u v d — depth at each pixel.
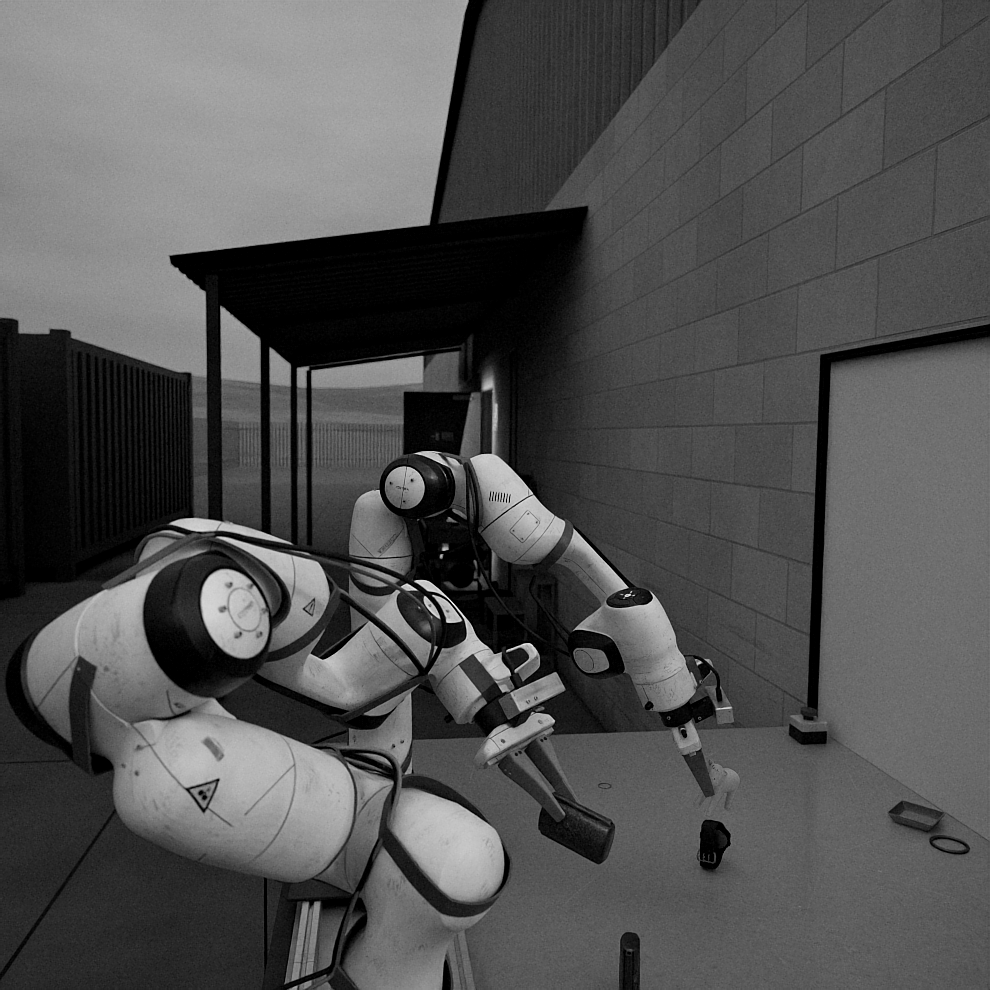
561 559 1.424
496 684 1.015
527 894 1.428
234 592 0.616
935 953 1.276
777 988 1.191
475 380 10.374
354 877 0.786
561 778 1.004
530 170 7.297
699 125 3.216
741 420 2.843
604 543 4.535
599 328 4.644
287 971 1.217
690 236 3.306
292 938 1.296
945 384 1.764
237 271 4.828
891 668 1.946
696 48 3.248
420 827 0.766
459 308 8.196
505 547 1.357
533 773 0.982
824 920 1.361
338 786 0.720
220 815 0.623
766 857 1.564
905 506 1.896
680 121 3.416
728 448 2.947
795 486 2.477
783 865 1.535
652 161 3.761
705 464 3.151
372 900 0.774
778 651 2.579
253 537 0.711
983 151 1.713
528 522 1.348
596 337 4.707
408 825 0.771
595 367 4.727
